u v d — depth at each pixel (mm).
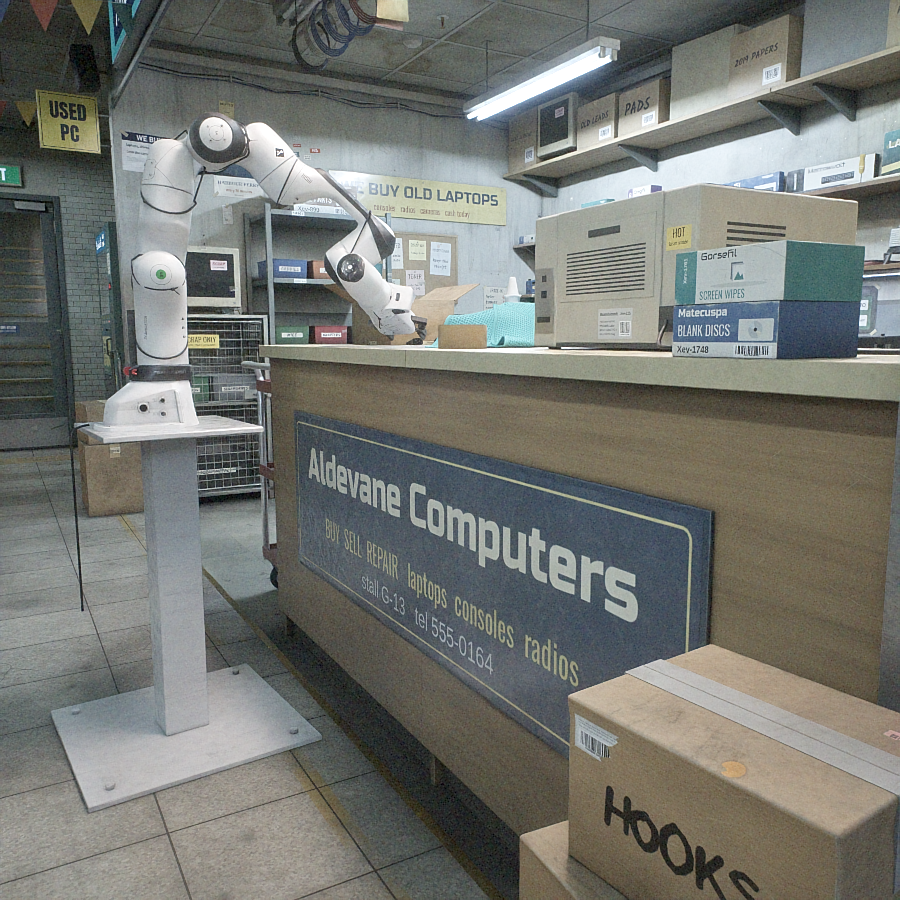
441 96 5414
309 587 2261
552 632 1234
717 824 568
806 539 839
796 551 851
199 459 4533
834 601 816
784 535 862
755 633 906
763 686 701
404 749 1844
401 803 1633
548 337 1499
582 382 1140
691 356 929
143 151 4573
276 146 1815
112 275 6039
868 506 777
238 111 4804
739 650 928
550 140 5223
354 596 1943
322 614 2181
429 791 1675
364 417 1832
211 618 2707
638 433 1047
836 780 555
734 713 650
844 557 803
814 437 822
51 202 6695
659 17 4234
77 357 6884
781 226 1252
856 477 785
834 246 847
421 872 1425
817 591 832
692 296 920
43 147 4362
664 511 1004
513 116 5732
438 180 5509
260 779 1724
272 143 1811
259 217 4704
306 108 5002
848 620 804
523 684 1316
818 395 781
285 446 2360
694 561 967
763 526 885
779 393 821
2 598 2931
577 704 676
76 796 1669
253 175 1844
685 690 692
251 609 2793
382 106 5246
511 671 1345
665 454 1007
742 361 857
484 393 1372
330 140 5102
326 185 1862
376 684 1884
